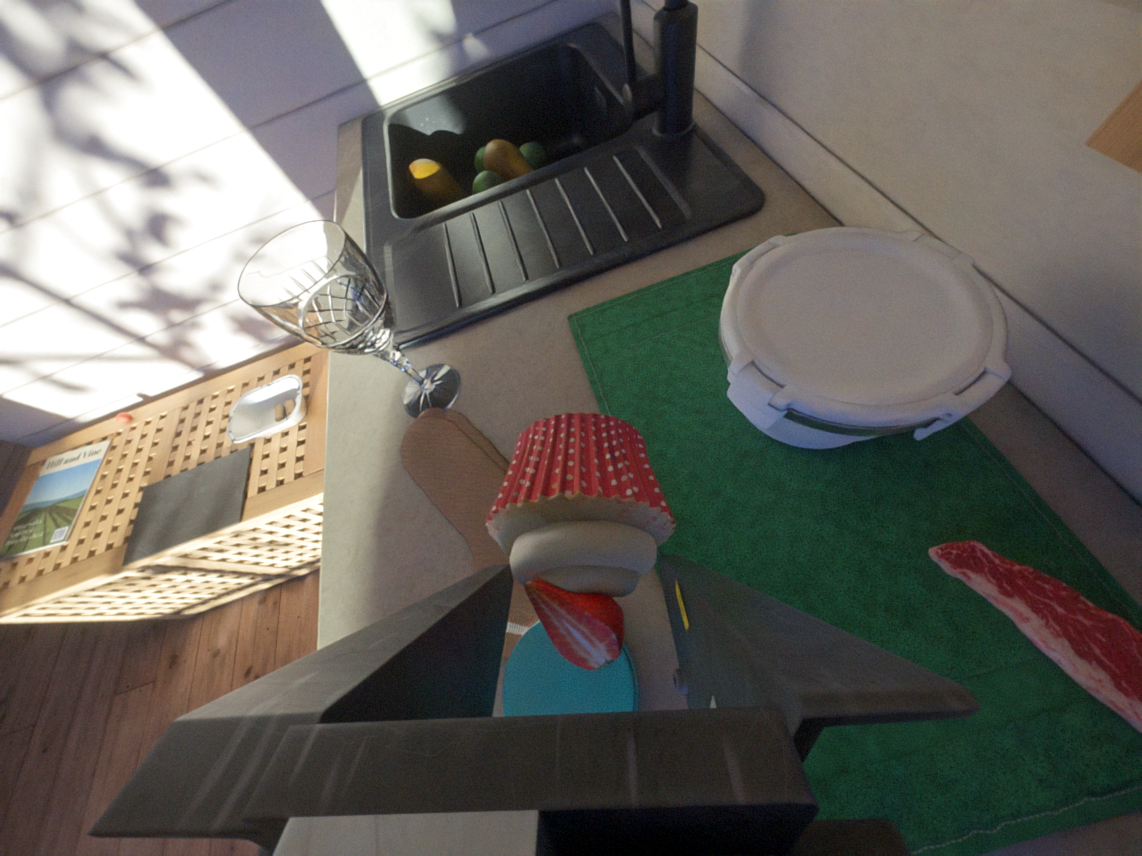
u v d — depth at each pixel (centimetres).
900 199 32.2
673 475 30.1
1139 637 20.3
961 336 21.1
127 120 66.1
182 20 59.3
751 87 45.2
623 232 43.6
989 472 25.9
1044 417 27.1
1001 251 26.6
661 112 47.2
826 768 21.2
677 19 39.4
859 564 25.1
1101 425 24.6
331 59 67.1
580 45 66.8
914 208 31.3
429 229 52.1
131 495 96.7
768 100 43.0
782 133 42.2
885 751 21.0
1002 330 20.6
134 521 91.8
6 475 188.2
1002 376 19.6
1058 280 24.2
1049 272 24.5
